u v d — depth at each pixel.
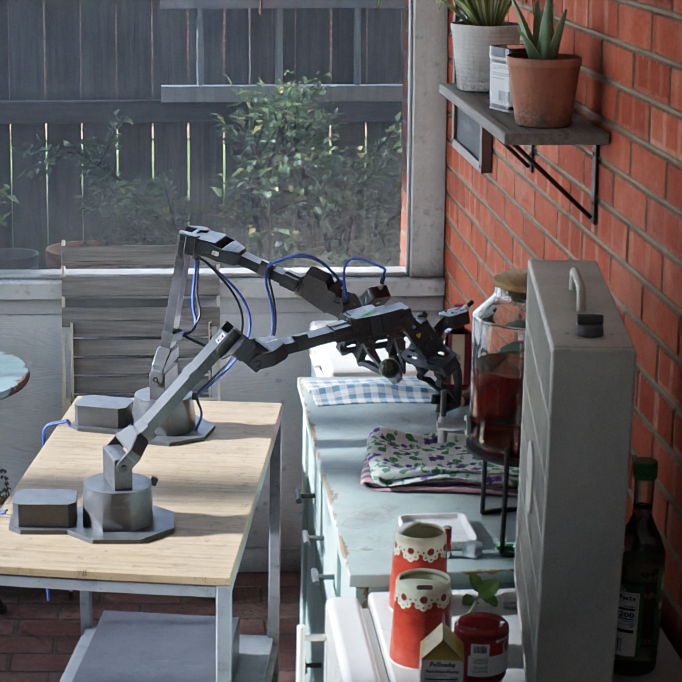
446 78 4.640
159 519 3.244
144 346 4.663
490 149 4.003
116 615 3.964
